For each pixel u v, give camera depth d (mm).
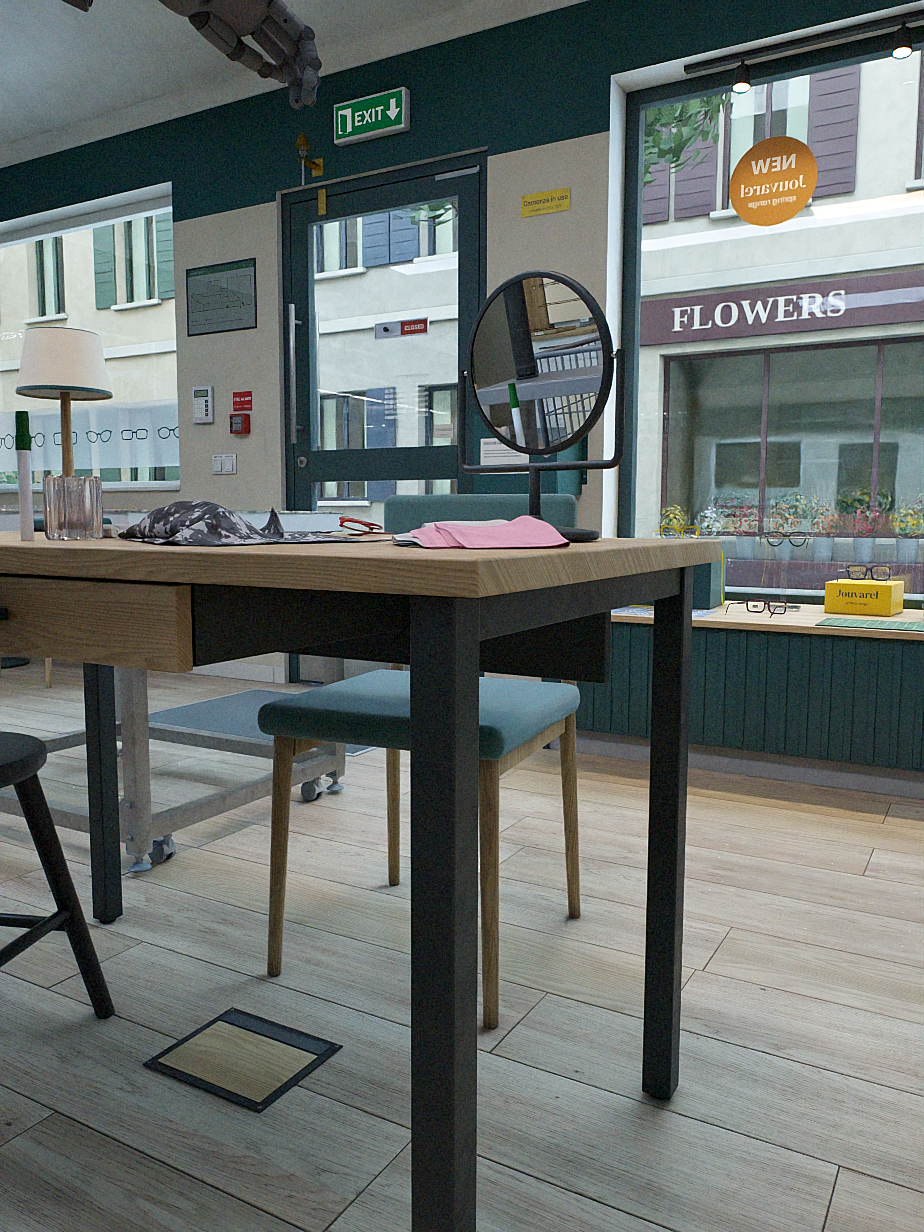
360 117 3847
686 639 1198
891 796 2645
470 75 3638
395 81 3804
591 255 3463
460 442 1151
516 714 1479
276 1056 1356
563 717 1662
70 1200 1075
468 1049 741
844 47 3128
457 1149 734
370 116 3823
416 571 673
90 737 1766
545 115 3502
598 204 3432
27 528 1017
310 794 2570
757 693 2783
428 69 3725
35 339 1538
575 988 1562
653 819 1226
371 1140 1179
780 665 2738
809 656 2695
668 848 1219
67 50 3914
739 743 2817
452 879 706
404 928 1787
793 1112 1238
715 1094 1276
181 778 2800
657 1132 1197
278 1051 1368
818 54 3169
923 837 2306
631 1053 1373
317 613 975
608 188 3408
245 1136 1186
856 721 2653
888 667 2599
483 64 3607
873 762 2641
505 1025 1447
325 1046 1381
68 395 1600
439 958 718
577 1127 1206
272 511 978
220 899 1919
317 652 1267
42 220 5050
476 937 742
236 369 4356
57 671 4704
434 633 694
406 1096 1269
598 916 1843
